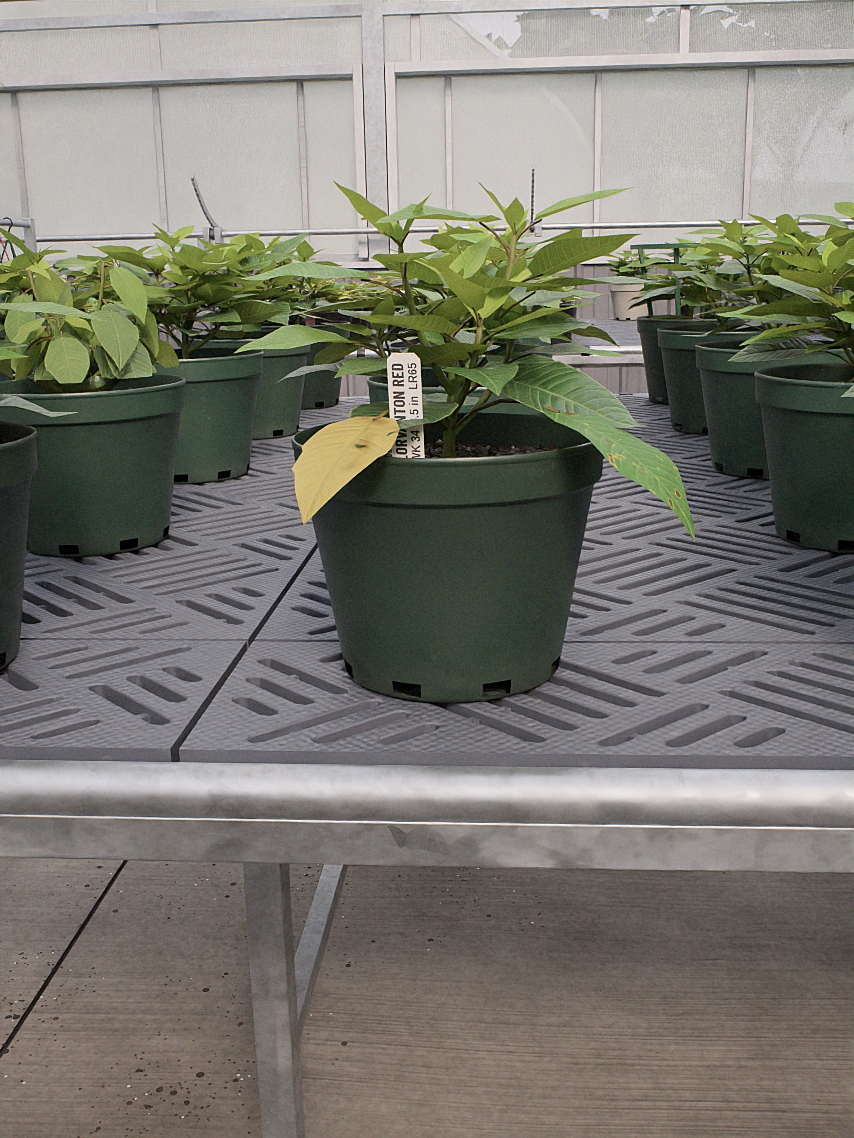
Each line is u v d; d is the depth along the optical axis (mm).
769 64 5334
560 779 497
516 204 558
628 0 5224
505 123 5514
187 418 1151
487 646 565
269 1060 1105
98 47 5485
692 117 5446
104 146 5674
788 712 568
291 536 951
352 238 5705
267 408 1461
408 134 5558
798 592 759
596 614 720
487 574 549
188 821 515
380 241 5581
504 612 561
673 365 1438
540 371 581
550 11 5303
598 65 5302
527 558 554
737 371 1112
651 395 1771
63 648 675
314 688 604
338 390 1809
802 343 880
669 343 1428
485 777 500
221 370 1144
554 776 499
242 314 1197
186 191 5703
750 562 841
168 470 916
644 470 516
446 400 650
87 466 858
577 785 495
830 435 823
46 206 5770
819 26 5237
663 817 493
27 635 701
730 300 1158
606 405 566
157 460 895
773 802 487
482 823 505
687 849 501
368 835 511
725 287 1196
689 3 5208
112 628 719
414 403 530
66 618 733
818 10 5220
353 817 505
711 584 781
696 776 495
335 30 5391
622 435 542
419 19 5335
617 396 1869
